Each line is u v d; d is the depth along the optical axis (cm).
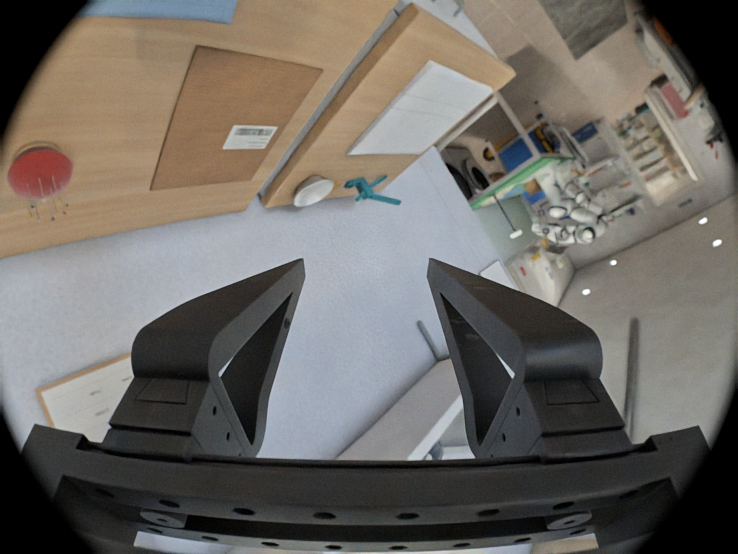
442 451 60.1
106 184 41.7
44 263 44.8
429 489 5.7
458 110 76.4
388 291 90.9
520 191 347.7
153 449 6.0
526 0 166.7
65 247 47.7
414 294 97.4
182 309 8.6
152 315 52.5
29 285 42.4
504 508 5.6
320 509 5.5
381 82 53.5
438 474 5.9
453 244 124.5
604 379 271.3
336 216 90.3
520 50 219.9
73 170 33.7
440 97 66.2
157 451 6.0
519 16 179.3
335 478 5.8
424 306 98.0
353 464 6.3
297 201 76.8
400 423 62.6
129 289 51.7
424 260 108.0
